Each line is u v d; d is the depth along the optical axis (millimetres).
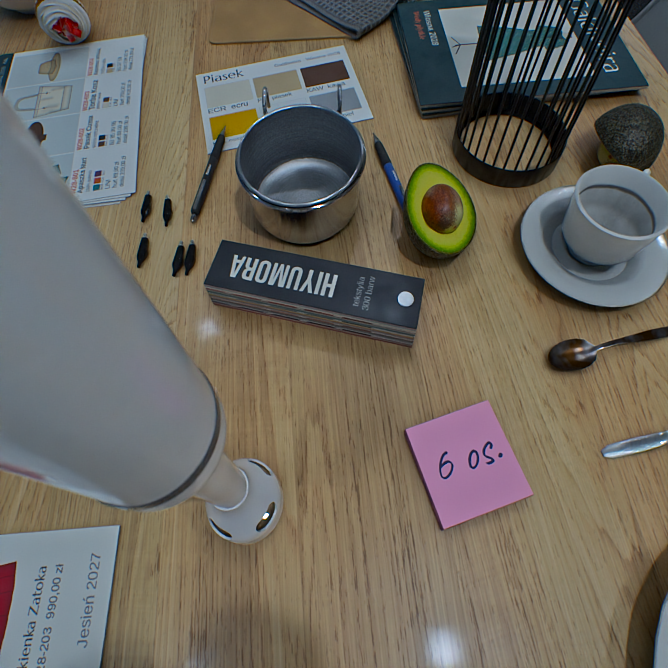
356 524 339
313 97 559
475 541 330
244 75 585
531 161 496
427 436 356
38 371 82
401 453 361
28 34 652
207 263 454
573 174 485
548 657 297
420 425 360
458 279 432
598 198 420
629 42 582
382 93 559
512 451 348
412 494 346
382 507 343
